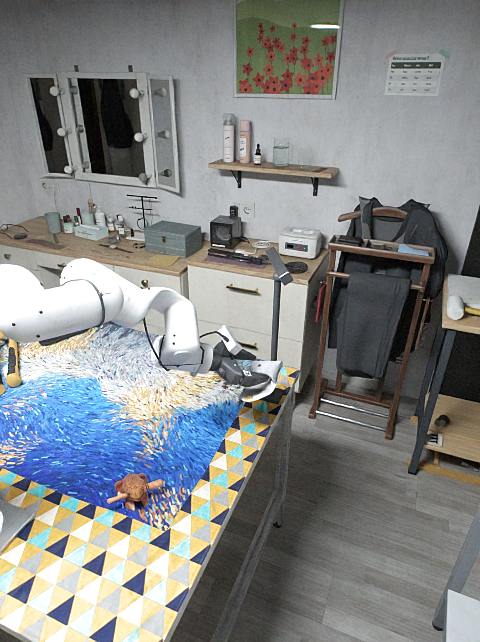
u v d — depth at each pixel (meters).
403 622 1.469
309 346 2.262
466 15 1.646
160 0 2.029
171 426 1.187
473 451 1.897
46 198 2.832
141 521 0.940
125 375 1.387
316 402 2.362
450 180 1.914
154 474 1.049
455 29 1.677
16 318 0.663
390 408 2.349
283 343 2.124
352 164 2.036
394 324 1.875
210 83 2.113
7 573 0.842
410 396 2.478
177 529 0.925
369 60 1.827
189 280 2.167
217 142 2.233
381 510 1.842
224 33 1.990
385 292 1.824
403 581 1.587
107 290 0.733
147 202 2.555
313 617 1.481
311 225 2.244
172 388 1.332
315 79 1.927
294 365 2.159
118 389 1.326
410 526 1.778
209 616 1.481
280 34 1.899
